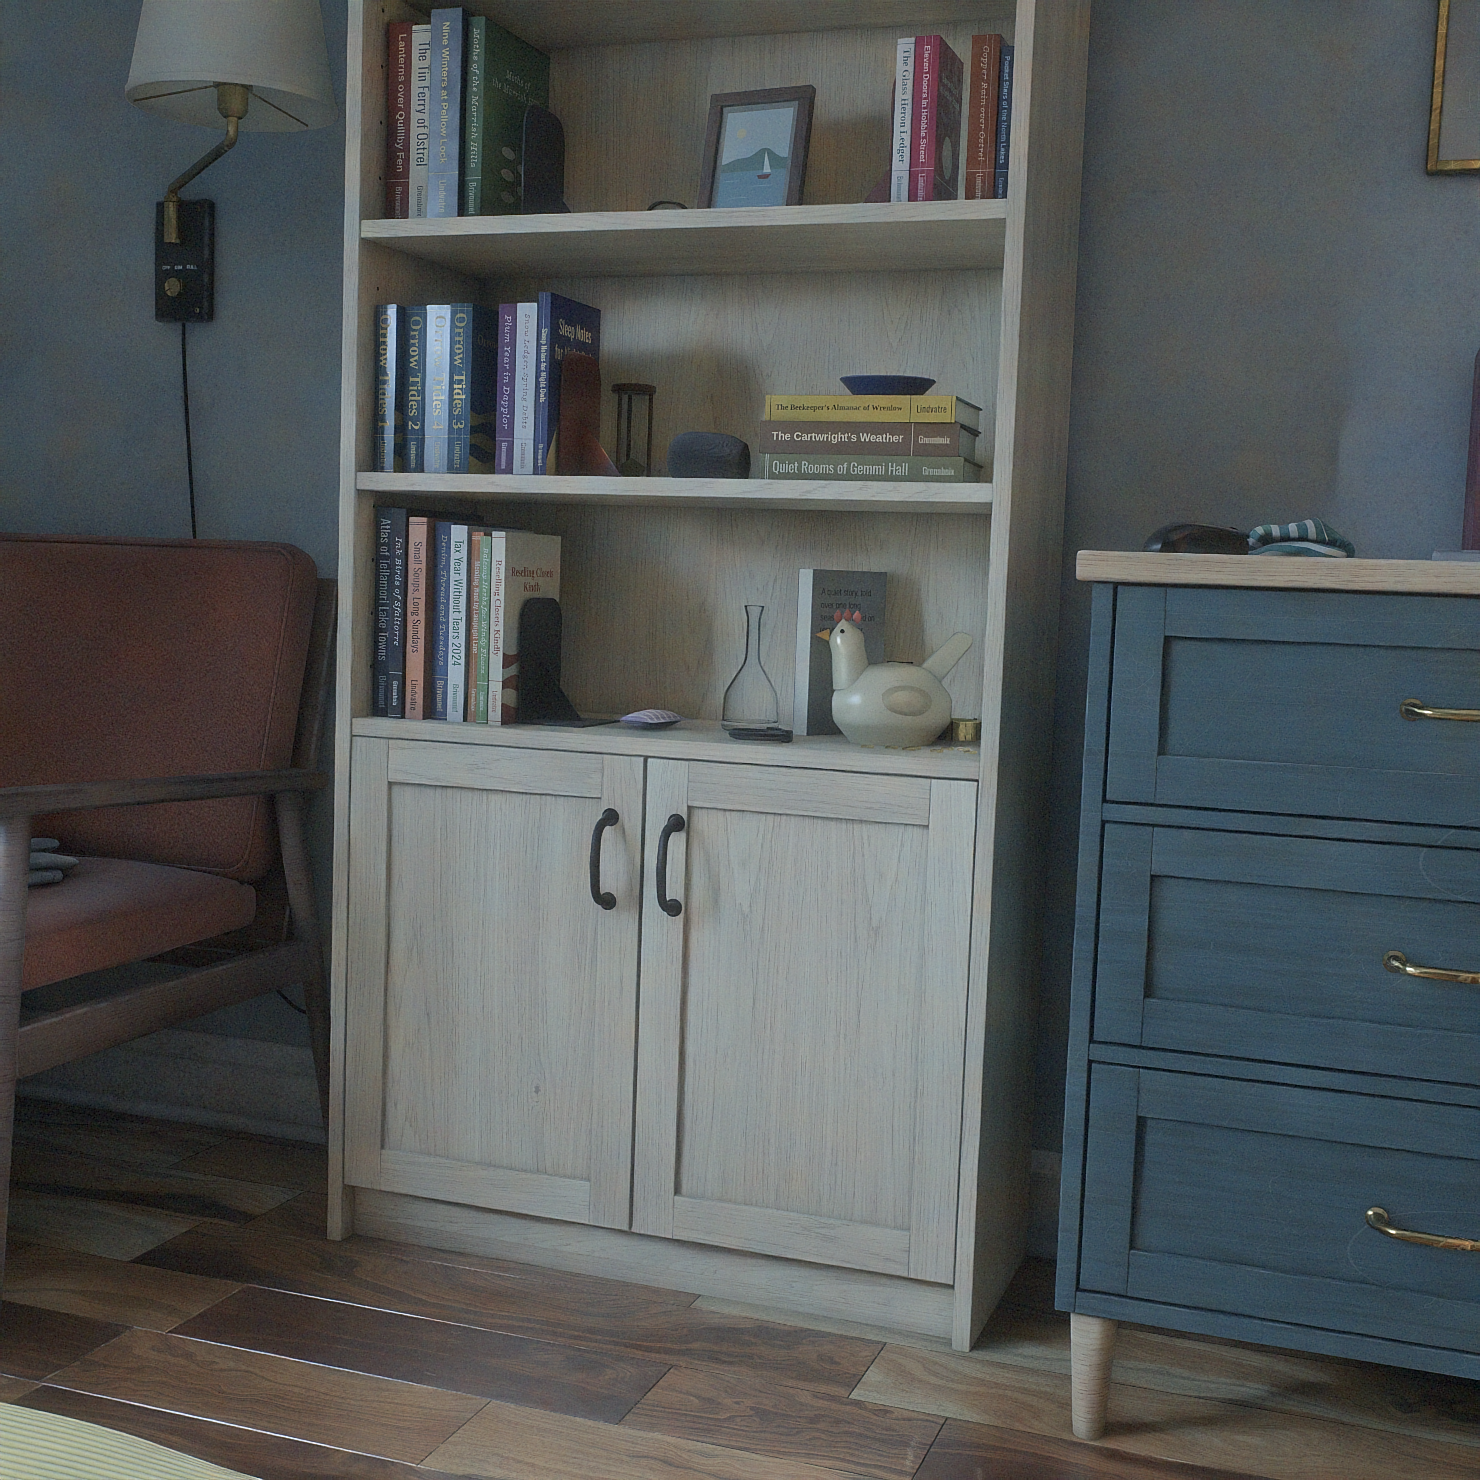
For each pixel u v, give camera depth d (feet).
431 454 7.191
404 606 7.238
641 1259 7.076
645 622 7.868
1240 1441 5.954
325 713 8.588
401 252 7.362
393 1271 7.122
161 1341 6.410
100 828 8.081
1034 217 6.354
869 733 6.843
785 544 7.634
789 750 6.639
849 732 6.892
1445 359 6.865
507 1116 7.149
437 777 7.117
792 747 6.664
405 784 7.196
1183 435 7.201
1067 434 7.217
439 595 7.248
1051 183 6.596
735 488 6.637
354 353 7.102
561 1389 6.150
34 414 9.019
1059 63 6.592
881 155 7.383
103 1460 2.170
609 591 7.914
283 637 8.020
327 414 8.472
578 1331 6.624
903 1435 5.909
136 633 8.175
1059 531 7.189
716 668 7.775
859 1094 6.660
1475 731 5.364
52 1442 2.212
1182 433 7.202
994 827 6.395
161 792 6.937
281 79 7.164
